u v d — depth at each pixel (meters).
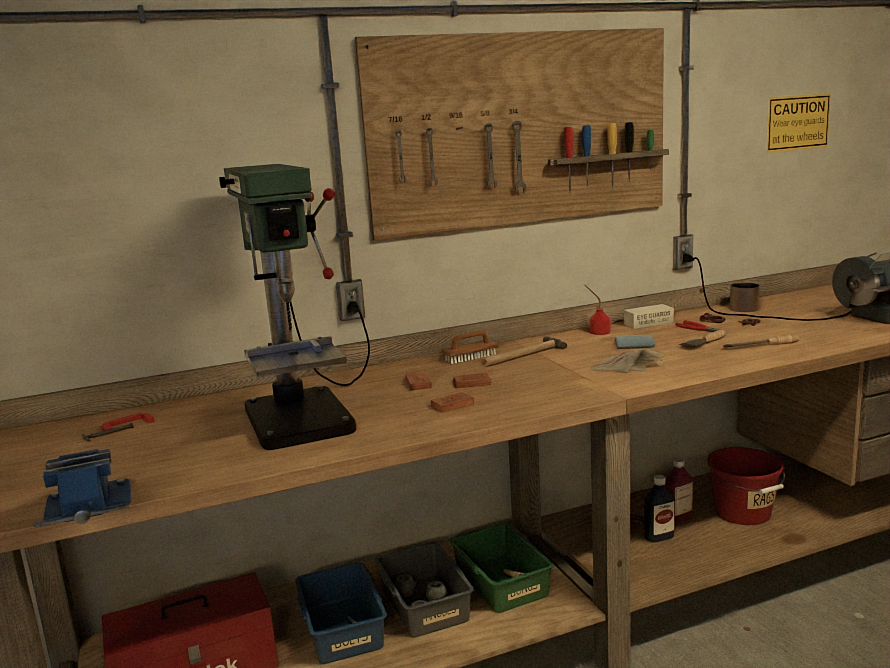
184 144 2.235
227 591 2.236
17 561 1.699
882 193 3.251
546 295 2.774
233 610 2.145
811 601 2.685
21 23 2.029
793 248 3.141
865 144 3.159
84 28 2.083
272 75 2.280
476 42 2.460
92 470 1.593
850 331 2.583
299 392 2.192
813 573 2.841
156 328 2.317
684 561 2.574
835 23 2.974
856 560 2.902
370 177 2.431
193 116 2.227
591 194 2.729
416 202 2.503
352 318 2.511
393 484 2.717
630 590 2.439
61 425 2.208
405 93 2.414
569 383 2.271
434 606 2.273
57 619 2.283
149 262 2.270
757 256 3.083
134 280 2.265
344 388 2.358
